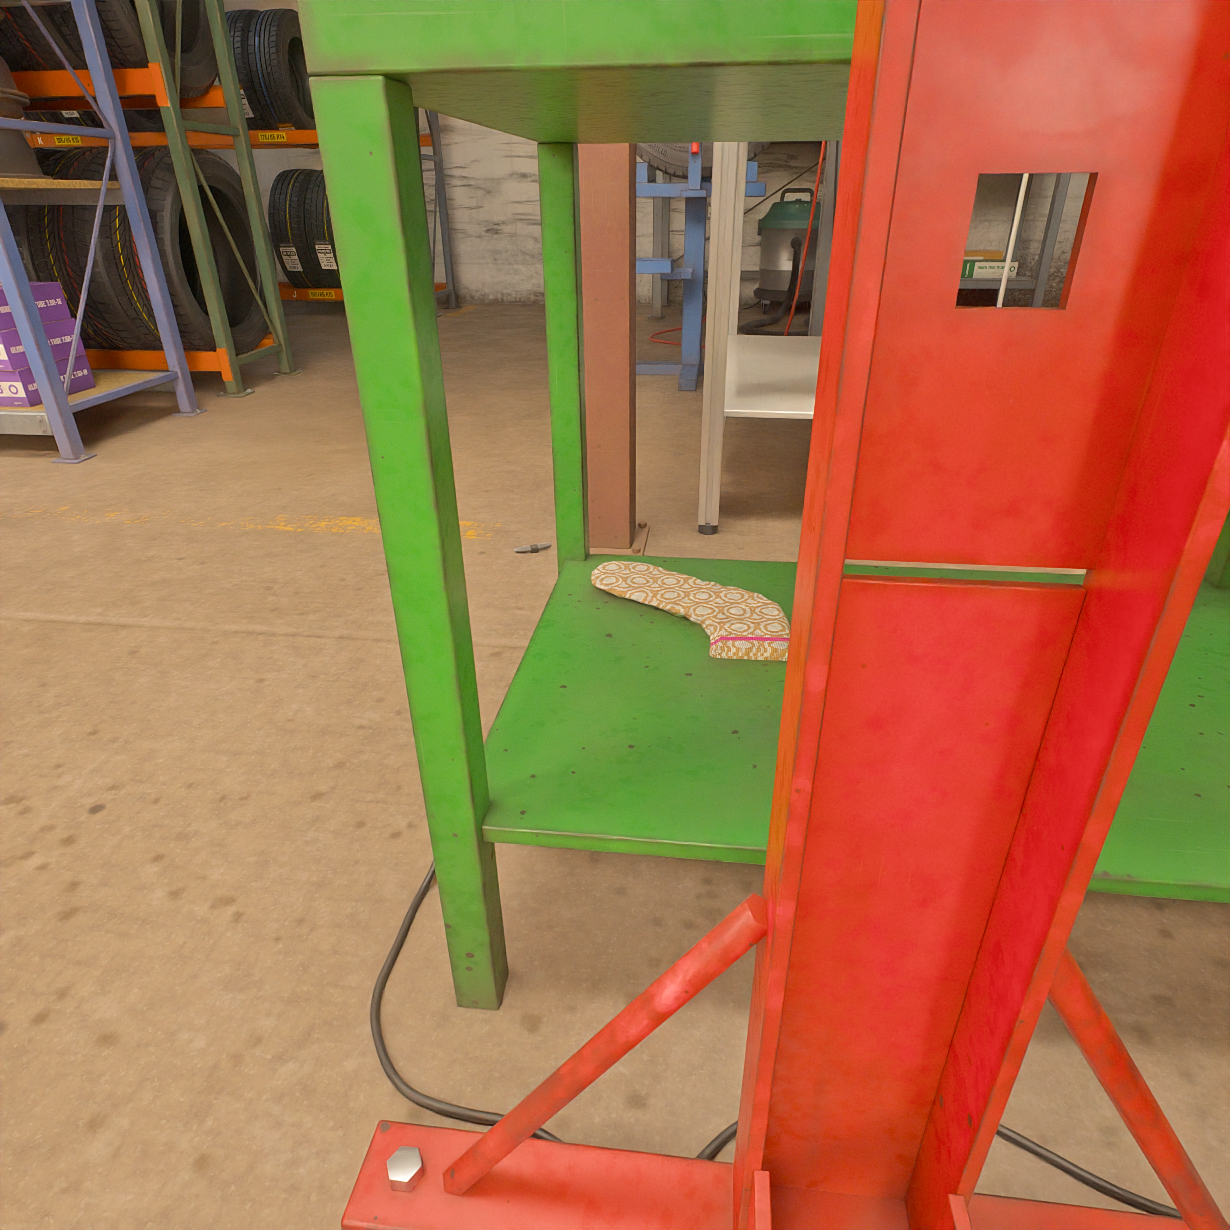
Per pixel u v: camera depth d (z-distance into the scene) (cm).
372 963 66.4
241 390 260.8
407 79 35.1
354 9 32.6
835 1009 39.0
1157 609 23.2
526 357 320.1
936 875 34.2
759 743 62.9
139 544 147.8
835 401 21.5
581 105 45.3
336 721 97.3
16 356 190.9
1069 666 28.6
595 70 33.0
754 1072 36.1
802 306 464.7
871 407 25.4
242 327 272.0
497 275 479.3
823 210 233.7
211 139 405.3
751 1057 38.1
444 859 55.2
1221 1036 60.2
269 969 66.0
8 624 120.1
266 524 156.6
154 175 229.4
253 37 377.2
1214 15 20.0
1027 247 439.6
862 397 21.1
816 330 249.3
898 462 26.2
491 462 192.6
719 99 43.0
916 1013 38.5
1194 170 21.5
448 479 44.3
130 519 159.5
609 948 67.6
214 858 77.1
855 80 20.8
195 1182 51.7
